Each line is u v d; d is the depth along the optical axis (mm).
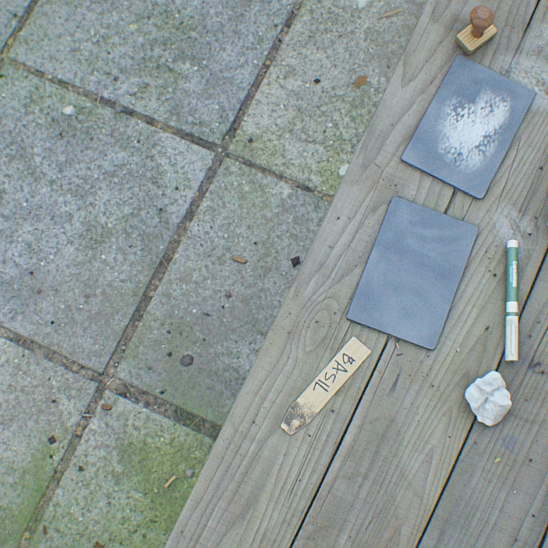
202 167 2336
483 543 1377
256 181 2329
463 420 1412
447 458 1402
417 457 1402
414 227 1463
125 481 2191
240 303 2270
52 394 2230
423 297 1442
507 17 1538
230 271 2285
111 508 2178
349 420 1416
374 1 2421
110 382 2238
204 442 2208
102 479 2192
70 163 2338
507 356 1419
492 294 1449
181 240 2304
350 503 1389
